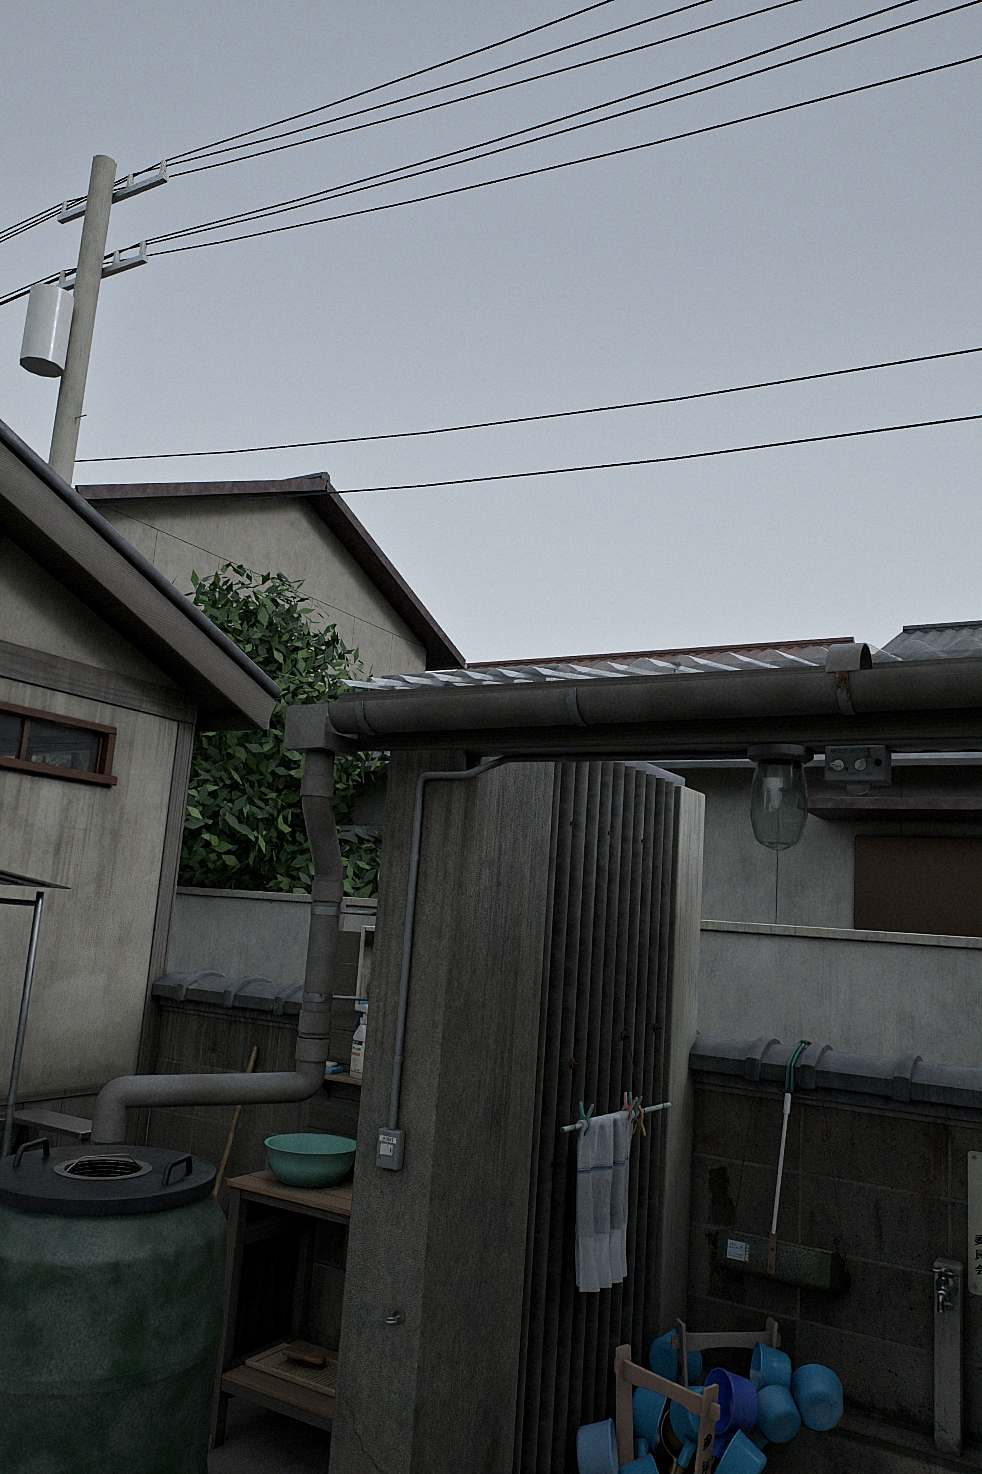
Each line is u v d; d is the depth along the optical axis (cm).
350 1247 213.1
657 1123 309.7
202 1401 191.7
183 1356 185.9
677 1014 323.3
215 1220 199.8
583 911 274.2
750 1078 318.4
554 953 259.5
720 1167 326.6
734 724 182.4
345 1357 209.2
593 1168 255.8
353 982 388.6
